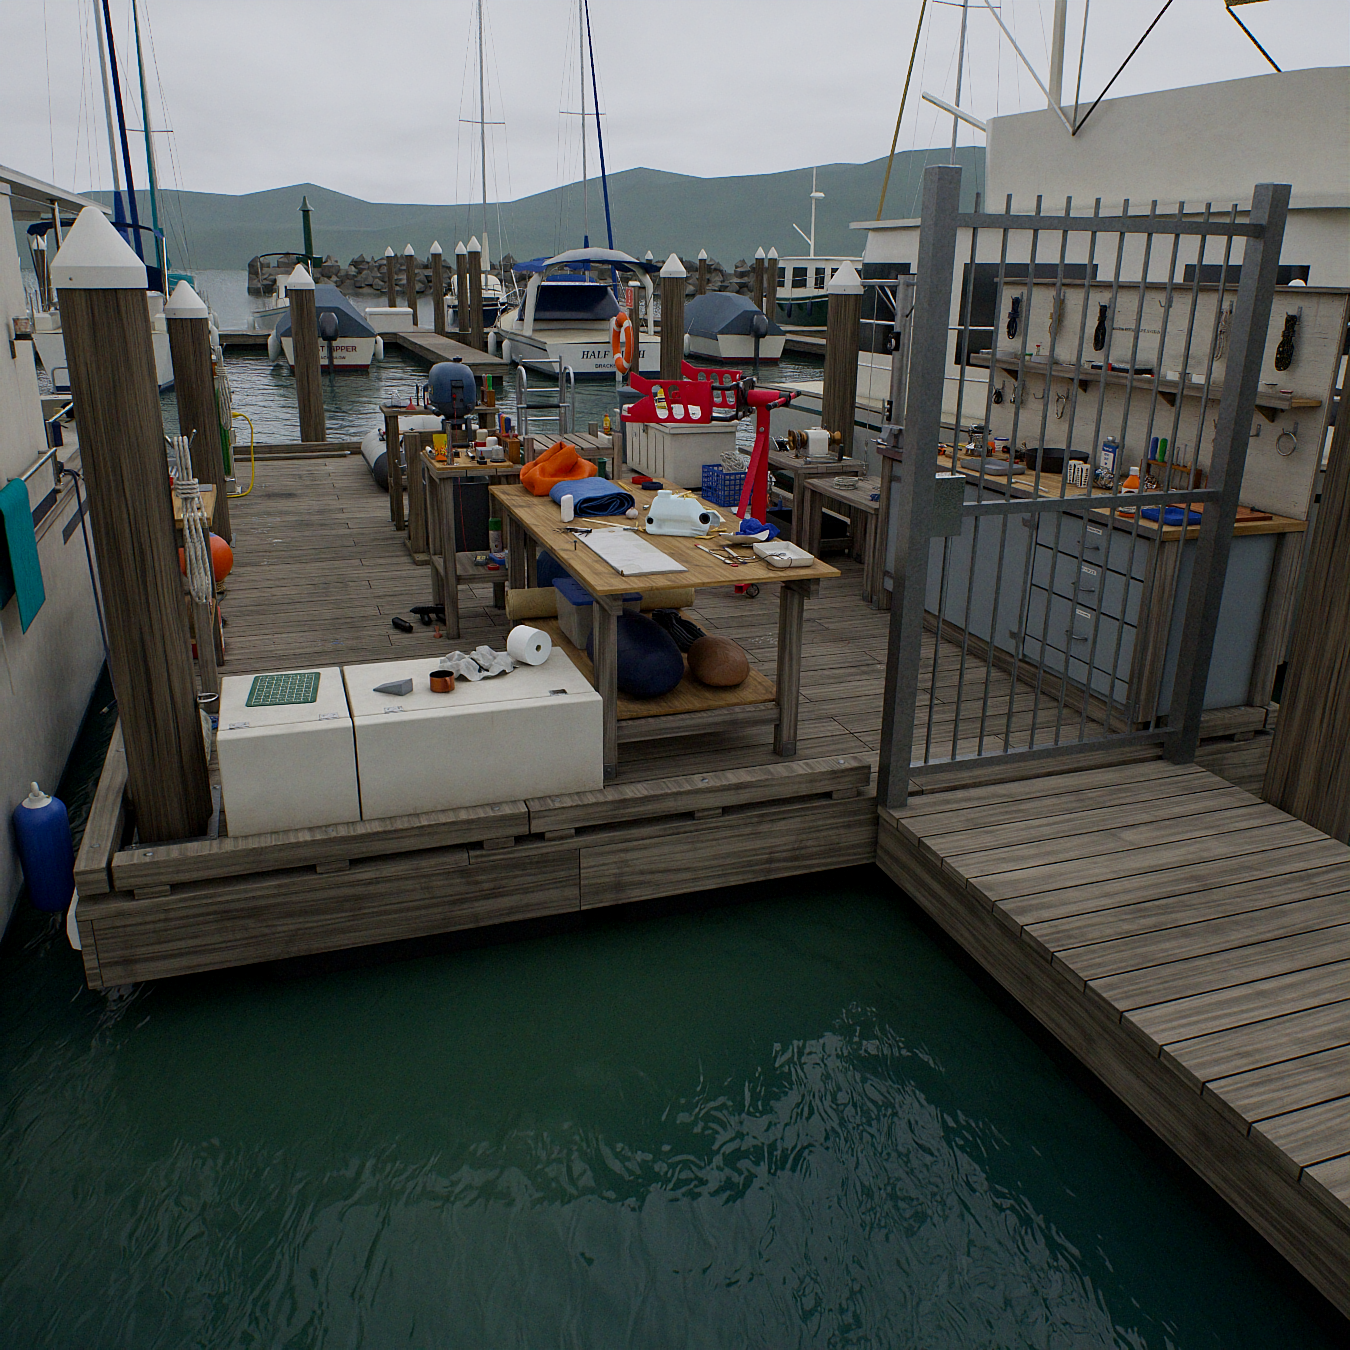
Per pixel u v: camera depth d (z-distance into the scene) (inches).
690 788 154.78
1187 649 171.33
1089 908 135.91
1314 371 171.95
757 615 249.22
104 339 130.65
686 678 184.72
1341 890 140.38
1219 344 186.53
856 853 166.64
